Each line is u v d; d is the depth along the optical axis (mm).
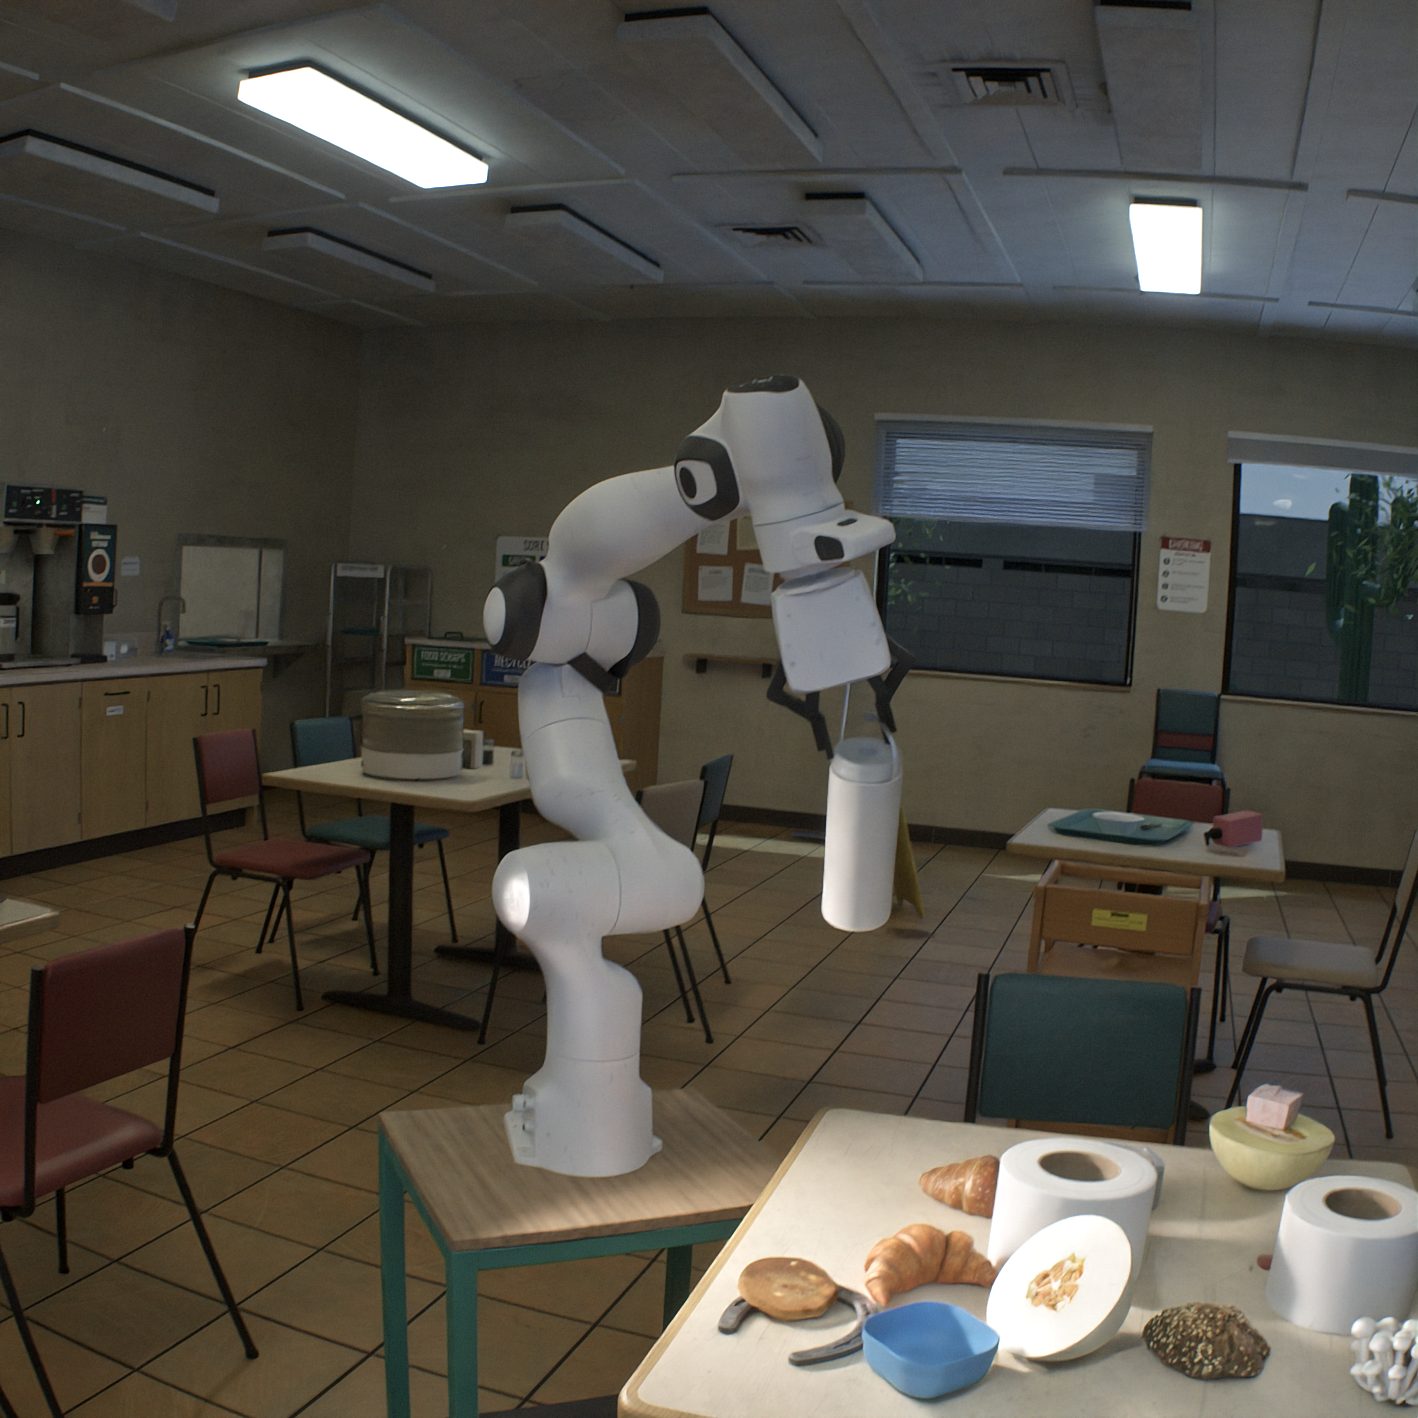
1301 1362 1072
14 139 4409
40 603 6221
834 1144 1607
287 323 8259
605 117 4604
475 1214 1480
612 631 1684
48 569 6191
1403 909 3599
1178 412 7446
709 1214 1535
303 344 8449
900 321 7918
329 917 5527
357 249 6639
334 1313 2467
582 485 8631
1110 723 7703
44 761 5731
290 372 8359
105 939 4890
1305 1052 4325
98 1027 1952
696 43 3615
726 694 8425
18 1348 2117
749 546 8299
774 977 5084
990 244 5961
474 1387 1441
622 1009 1613
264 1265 2622
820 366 8093
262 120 4587
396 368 9006
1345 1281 1109
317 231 6298
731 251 6523
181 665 6564
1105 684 7769
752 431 1276
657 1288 2693
